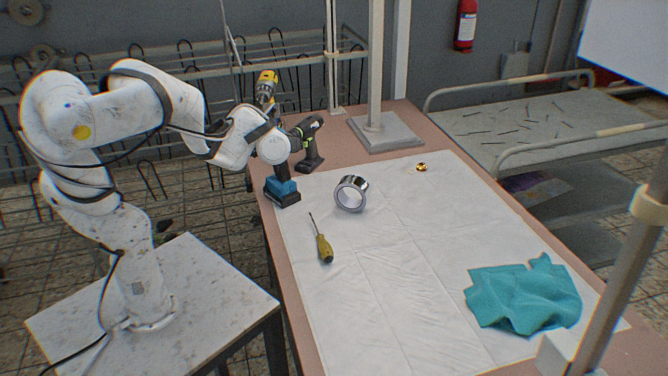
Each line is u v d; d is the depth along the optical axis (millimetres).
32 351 2138
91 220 935
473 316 1073
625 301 638
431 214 1400
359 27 3442
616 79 4110
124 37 3031
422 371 958
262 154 997
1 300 2409
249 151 1006
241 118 979
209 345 1031
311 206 1451
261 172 1629
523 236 1304
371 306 1108
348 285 1167
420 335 1034
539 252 1248
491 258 1233
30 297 2422
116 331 1070
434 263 1223
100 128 716
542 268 1169
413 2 3455
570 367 750
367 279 1181
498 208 1416
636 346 993
